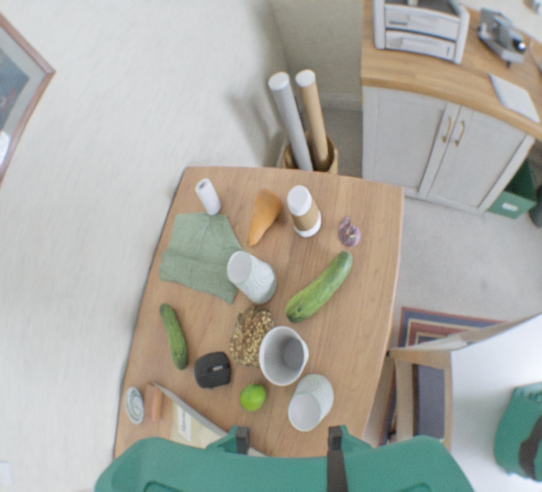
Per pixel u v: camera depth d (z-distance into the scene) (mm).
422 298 1007
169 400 506
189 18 580
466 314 872
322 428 371
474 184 754
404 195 1193
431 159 799
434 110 608
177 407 469
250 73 992
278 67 1242
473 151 627
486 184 702
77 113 362
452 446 263
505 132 449
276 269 502
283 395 418
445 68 510
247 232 523
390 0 477
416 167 898
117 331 574
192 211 655
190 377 504
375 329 390
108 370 543
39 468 258
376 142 899
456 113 551
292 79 1466
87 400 463
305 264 481
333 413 373
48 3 177
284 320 463
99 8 304
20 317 285
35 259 324
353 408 362
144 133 566
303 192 408
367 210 461
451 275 964
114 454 539
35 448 266
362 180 484
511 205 754
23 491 176
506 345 264
